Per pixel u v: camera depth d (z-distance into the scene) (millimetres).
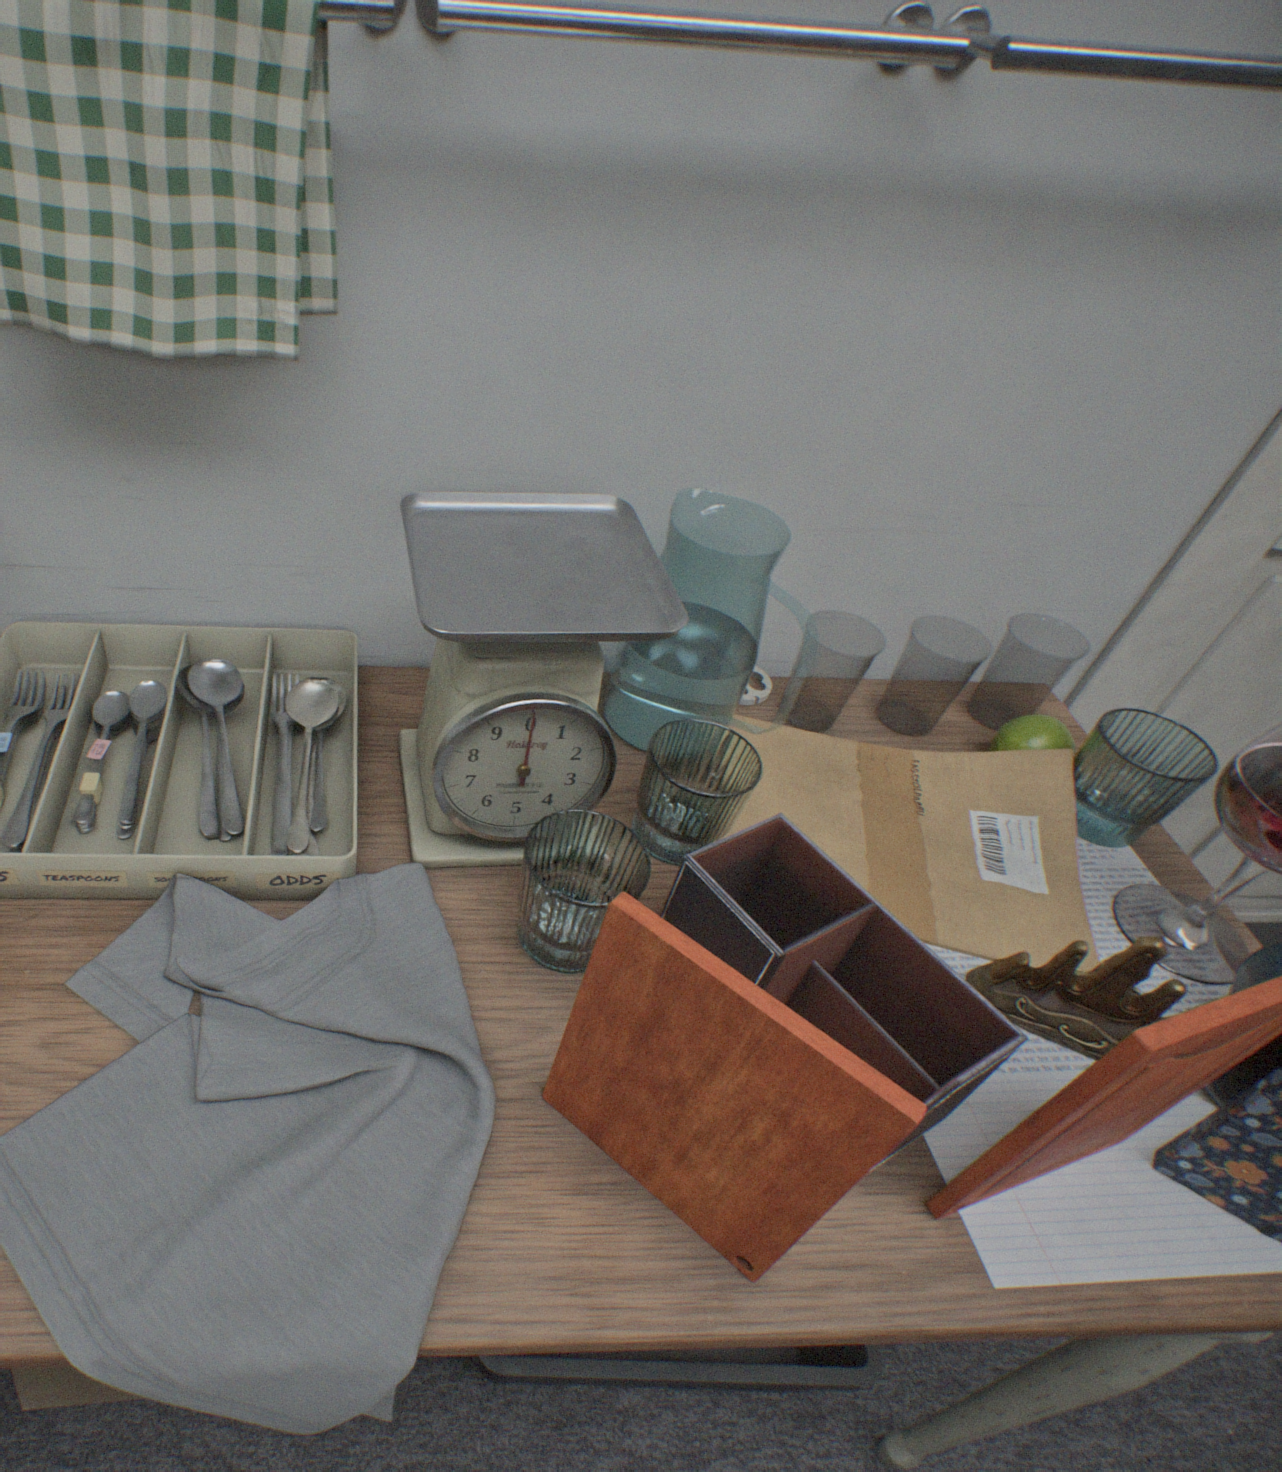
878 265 666
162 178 538
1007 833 765
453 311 676
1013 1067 622
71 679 800
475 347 695
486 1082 561
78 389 705
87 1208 519
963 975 672
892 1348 1185
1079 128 611
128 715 782
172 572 823
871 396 735
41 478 755
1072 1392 808
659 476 776
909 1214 549
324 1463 1062
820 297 680
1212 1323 519
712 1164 488
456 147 604
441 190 621
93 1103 561
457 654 625
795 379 722
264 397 715
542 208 631
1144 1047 405
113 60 508
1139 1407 1156
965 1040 552
